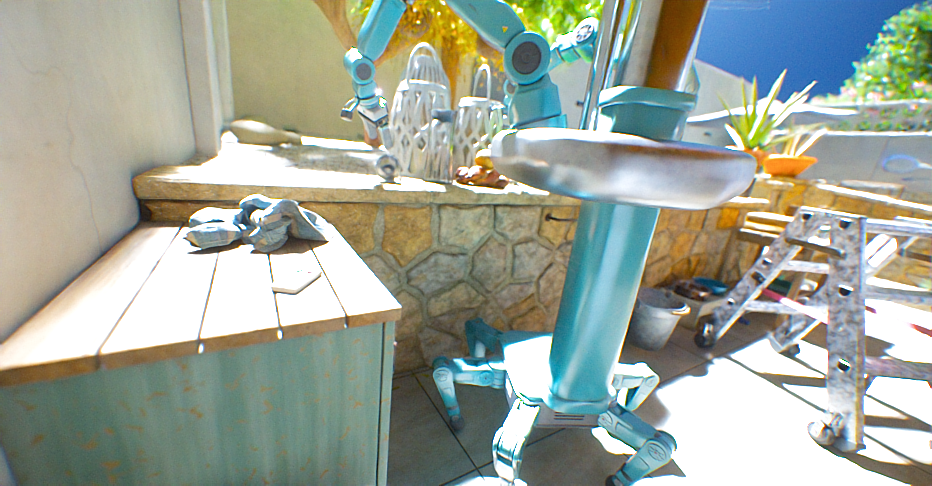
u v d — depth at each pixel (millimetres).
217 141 1683
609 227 684
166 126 1086
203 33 1519
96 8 621
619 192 595
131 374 357
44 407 329
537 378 930
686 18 591
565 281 787
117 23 721
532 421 812
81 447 355
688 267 2254
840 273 1189
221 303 447
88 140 552
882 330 2223
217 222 678
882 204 3098
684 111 629
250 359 414
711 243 2312
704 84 10255
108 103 643
